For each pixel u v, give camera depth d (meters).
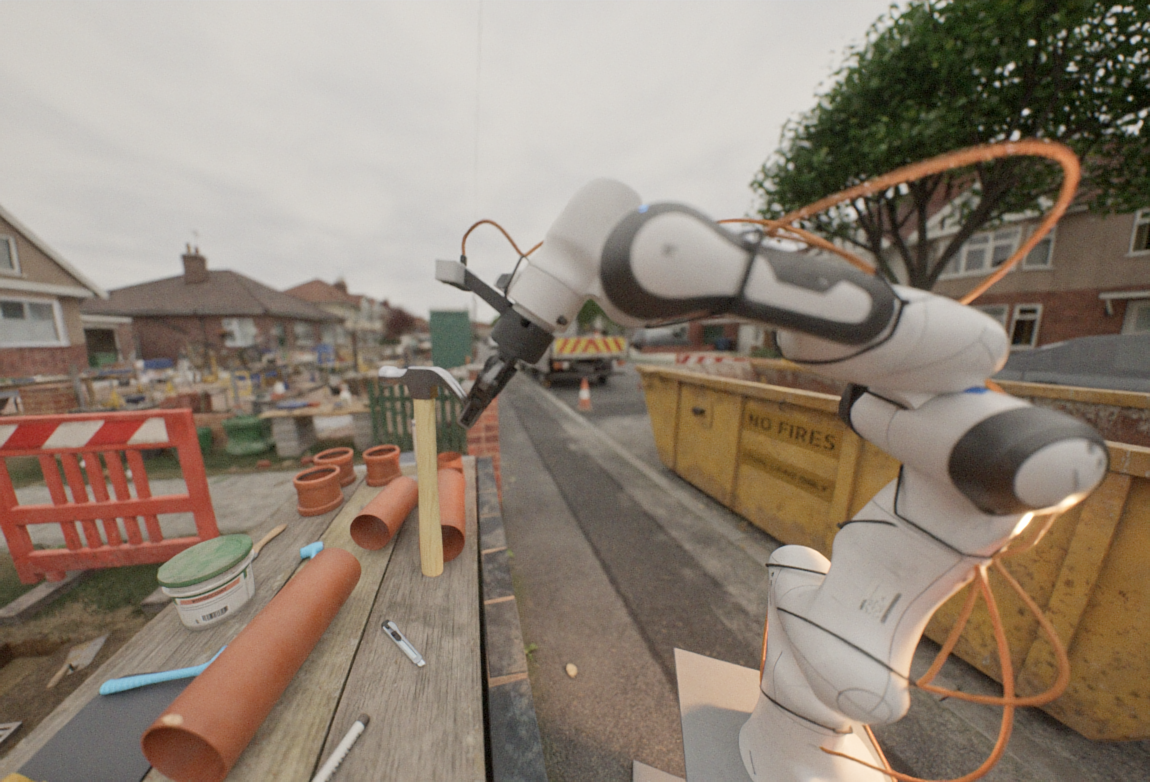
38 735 0.338
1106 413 1.368
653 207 0.231
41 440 1.257
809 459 1.534
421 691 0.437
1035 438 0.220
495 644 0.740
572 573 1.593
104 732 0.353
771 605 0.471
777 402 1.696
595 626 1.286
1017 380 3.228
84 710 0.375
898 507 0.342
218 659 0.363
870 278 0.227
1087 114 4.218
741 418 1.929
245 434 3.175
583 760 0.847
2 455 1.222
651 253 0.219
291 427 3.182
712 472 2.204
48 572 1.333
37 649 1.112
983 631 0.945
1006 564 0.902
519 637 0.758
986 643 0.936
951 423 0.269
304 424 3.393
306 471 0.955
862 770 0.389
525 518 2.097
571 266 0.318
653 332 21.133
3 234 6.518
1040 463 0.217
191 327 14.431
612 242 0.241
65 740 0.337
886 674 0.298
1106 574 0.716
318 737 0.376
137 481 1.386
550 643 1.214
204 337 14.556
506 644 0.740
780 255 0.224
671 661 1.129
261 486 2.545
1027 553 0.860
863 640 0.321
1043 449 0.217
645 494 2.392
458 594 0.618
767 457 1.768
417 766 0.351
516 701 0.615
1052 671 0.778
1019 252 0.234
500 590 0.907
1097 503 0.723
